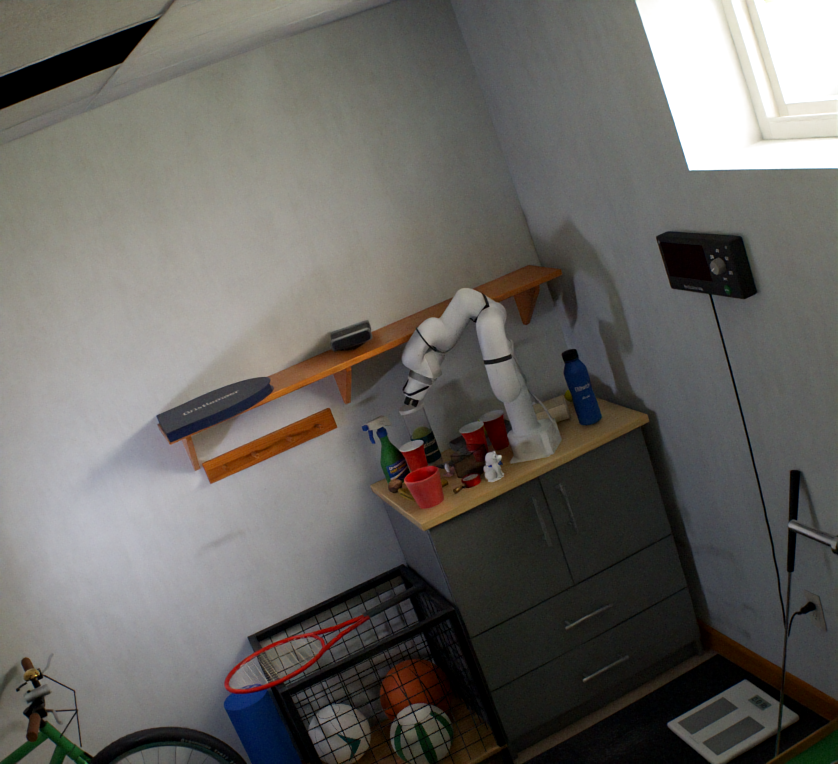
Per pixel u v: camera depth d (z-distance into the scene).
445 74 3.713
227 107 3.501
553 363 3.977
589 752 3.507
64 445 3.476
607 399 3.855
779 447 2.954
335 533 3.802
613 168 3.178
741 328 2.902
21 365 3.401
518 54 3.411
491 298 3.613
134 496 3.568
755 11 2.747
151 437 3.562
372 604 3.879
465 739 3.667
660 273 3.179
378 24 3.618
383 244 3.723
